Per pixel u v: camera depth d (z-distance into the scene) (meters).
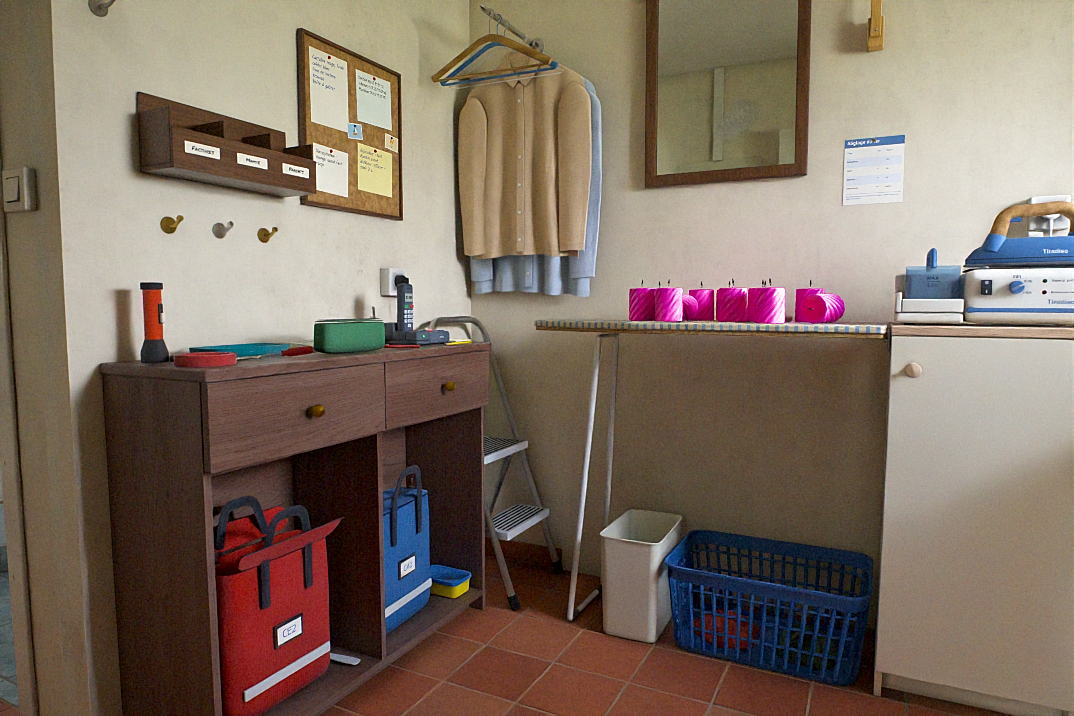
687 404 2.147
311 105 1.749
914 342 1.503
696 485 2.153
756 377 2.044
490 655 1.806
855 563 1.890
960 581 1.495
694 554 2.172
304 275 1.771
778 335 1.636
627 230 2.196
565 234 2.173
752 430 2.061
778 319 1.675
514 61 2.206
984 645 1.481
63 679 1.353
